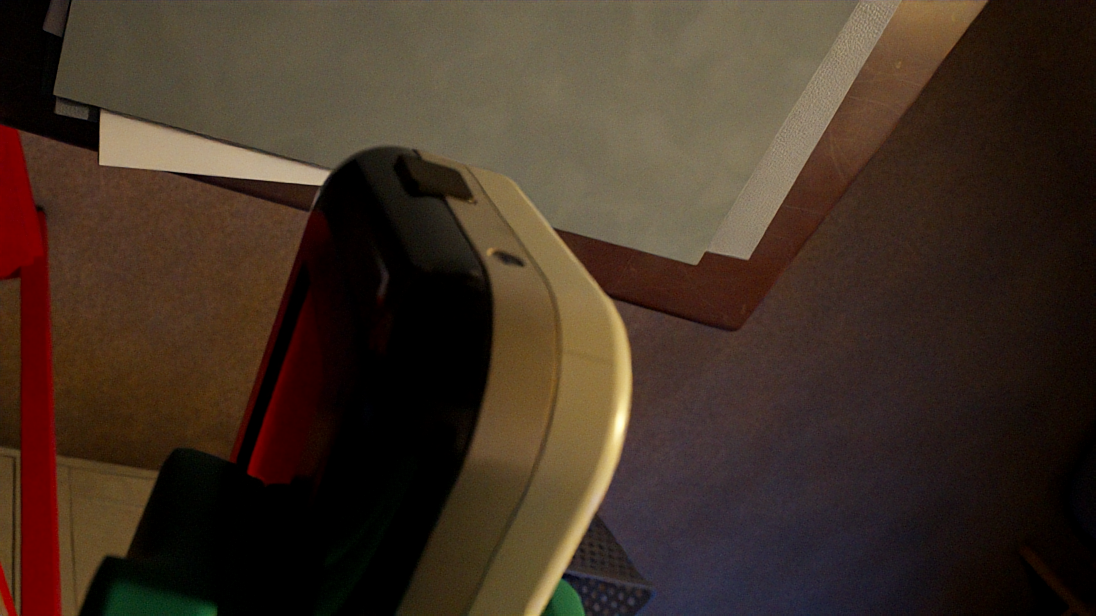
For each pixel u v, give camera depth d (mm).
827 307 1979
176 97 331
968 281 2023
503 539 90
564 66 340
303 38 325
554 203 371
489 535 90
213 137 341
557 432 86
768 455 2217
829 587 2600
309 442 99
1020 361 2213
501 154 357
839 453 2269
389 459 87
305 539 95
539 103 347
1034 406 2324
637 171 367
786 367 2058
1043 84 1763
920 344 2106
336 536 92
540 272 95
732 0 334
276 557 101
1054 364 2246
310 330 115
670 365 1980
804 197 450
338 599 93
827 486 2334
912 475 2382
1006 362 2204
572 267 100
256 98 334
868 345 2072
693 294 471
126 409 1753
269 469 119
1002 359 2195
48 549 1005
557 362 87
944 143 1794
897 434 2274
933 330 2088
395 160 117
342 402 91
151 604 89
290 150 347
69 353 1657
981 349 2159
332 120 342
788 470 2266
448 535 89
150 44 320
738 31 340
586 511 90
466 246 95
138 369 1707
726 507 2298
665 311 475
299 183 391
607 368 88
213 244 1593
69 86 325
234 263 1622
